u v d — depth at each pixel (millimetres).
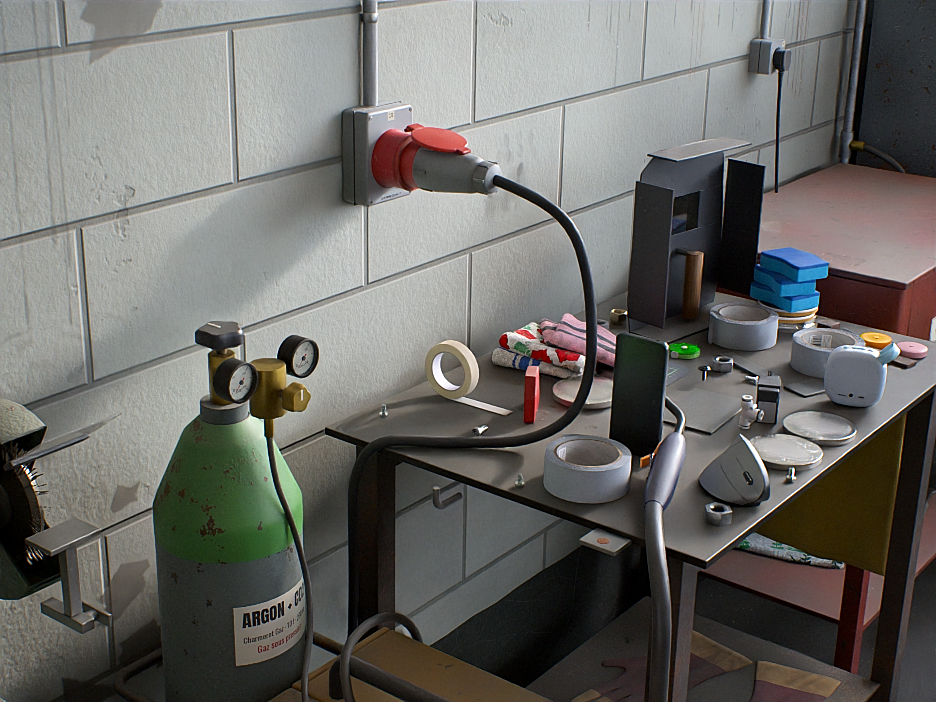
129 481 1823
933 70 3196
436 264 2232
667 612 1636
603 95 2503
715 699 2493
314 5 1889
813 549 2654
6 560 1424
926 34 3184
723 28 2793
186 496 1688
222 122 1808
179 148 1761
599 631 2692
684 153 2298
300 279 1991
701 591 3284
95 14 1615
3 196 1576
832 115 3303
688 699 2492
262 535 1696
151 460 1845
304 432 2074
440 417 2045
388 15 2009
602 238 2613
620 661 2589
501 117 2279
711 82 2805
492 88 2242
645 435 1915
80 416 1735
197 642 1736
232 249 1873
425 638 2453
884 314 2499
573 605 2851
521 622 2701
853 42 3235
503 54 2244
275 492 1712
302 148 1934
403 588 2366
